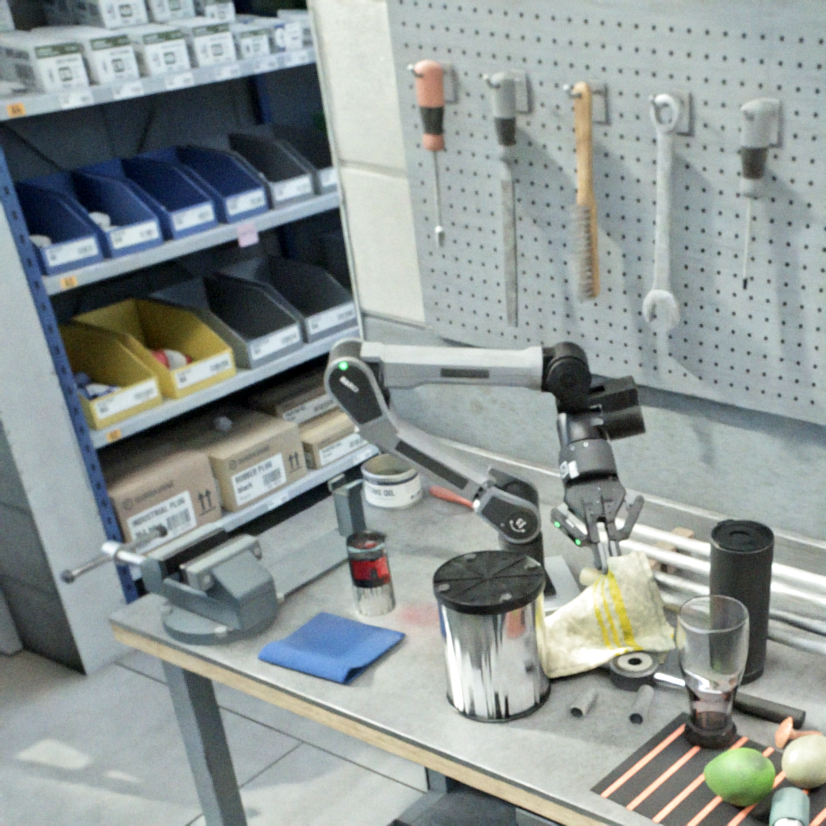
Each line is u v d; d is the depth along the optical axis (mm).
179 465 3505
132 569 3437
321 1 1849
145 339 3690
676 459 1907
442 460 1680
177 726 3054
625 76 1633
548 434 2020
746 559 1520
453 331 1996
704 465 1885
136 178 3437
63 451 2986
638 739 1545
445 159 1844
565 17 1639
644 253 1743
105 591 3196
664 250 1669
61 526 3038
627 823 1417
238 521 3698
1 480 2974
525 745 1537
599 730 1561
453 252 1919
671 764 1500
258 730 3037
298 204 3574
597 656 1651
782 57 1516
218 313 3838
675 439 1890
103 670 3254
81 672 3247
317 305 3962
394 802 2812
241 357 3583
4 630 3273
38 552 3053
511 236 1786
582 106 1638
